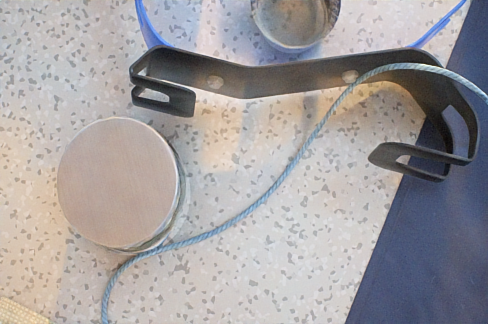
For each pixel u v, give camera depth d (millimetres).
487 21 495
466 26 495
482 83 492
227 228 487
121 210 418
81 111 493
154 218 418
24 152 491
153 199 419
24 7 498
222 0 497
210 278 485
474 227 486
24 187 489
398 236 485
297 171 489
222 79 458
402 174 489
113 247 427
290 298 484
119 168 420
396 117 492
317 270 485
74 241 487
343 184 489
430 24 496
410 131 491
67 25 497
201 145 491
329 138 491
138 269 485
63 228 487
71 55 495
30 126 492
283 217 487
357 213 487
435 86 460
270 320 483
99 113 492
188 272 485
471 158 437
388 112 492
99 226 418
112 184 419
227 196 488
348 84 487
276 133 491
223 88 472
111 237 417
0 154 491
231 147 491
